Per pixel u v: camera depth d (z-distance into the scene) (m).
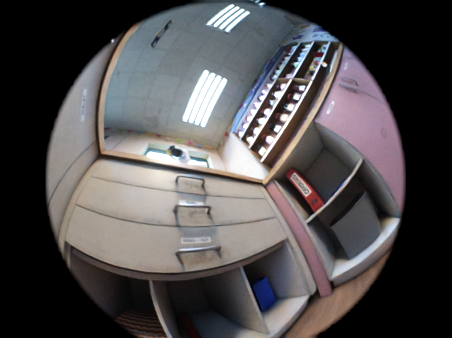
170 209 0.278
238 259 0.248
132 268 0.104
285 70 0.735
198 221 0.296
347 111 0.179
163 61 0.795
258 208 0.479
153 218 0.229
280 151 1.022
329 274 0.170
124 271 0.094
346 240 0.203
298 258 0.317
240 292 0.216
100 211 0.131
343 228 0.243
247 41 0.740
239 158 1.710
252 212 0.438
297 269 0.283
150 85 1.081
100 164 0.202
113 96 0.756
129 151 1.108
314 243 0.327
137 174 0.294
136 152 1.178
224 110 2.004
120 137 1.178
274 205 0.568
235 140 1.902
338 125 0.254
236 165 1.758
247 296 0.186
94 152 0.172
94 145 0.161
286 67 0.692
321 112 0.330
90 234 0.071
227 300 0.249
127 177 0.260
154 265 0.143
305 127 0.430
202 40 0.640
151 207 0.248
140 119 1.491
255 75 1.470
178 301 0.300
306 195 0.468
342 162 0.438
